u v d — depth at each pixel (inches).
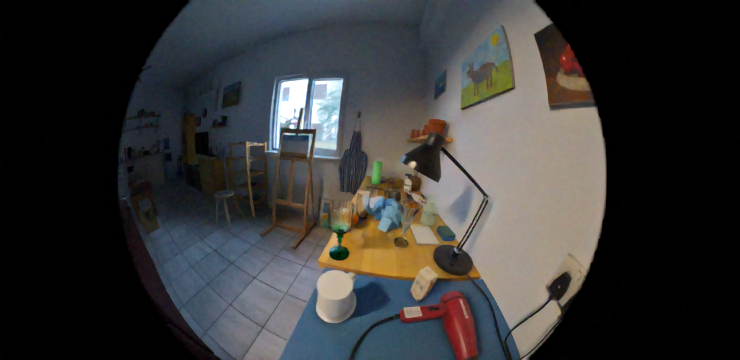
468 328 5.97
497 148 15.66
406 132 62.35
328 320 8.98
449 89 32.28
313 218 72.79
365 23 51.47
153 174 51.70
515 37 6.95
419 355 5.87
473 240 18.34
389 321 9.54
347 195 73.63
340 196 74.37
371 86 59.80
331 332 8.09
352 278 12.52
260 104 69.56
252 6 26.78
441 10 24.73
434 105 44.99
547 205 6.81
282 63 62.15
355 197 39.92
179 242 30.36
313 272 44.57
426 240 22.08
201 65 55.00
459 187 25.97
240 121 74.23
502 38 9.08
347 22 51.25
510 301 7.22
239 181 84.41
